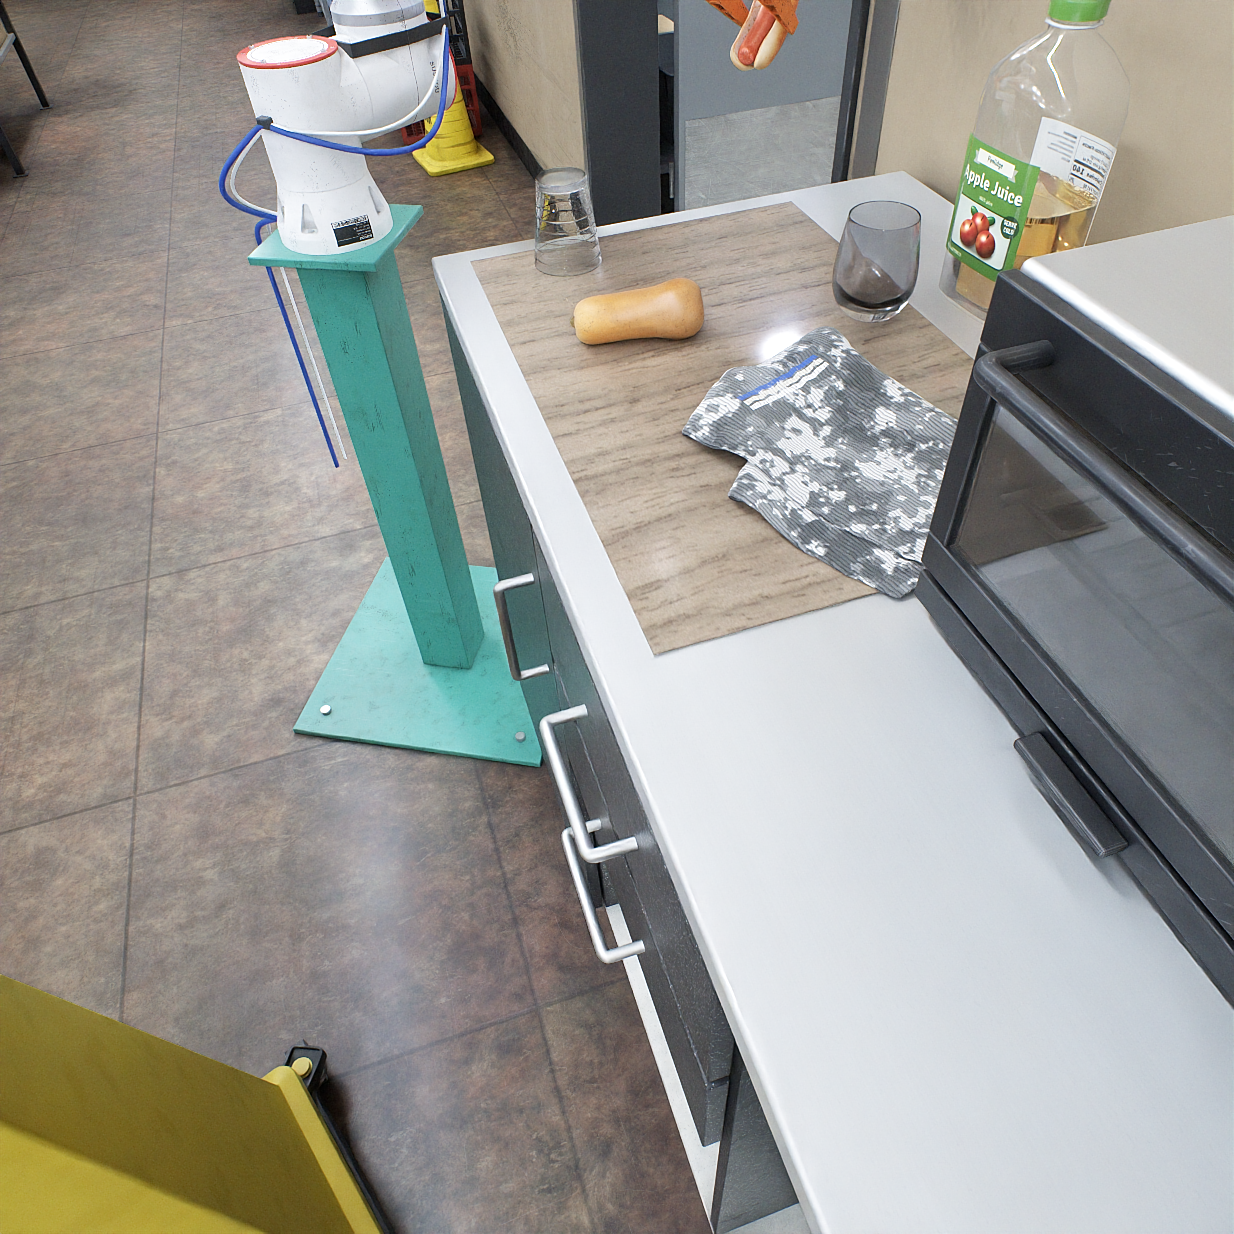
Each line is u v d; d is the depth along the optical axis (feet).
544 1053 4.282
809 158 9.470
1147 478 1.314
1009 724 1.892
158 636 6.292
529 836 5.082
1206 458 1.207
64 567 6.837
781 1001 1.524
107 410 8.315
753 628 2.111
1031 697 1.761
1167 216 2.818
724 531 2.337
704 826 1.759
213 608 6.459
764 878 1.679
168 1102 2.649
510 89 11.605
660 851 1.850
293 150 3.551
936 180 3.855
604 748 2.273
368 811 5.242
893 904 1.633
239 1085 3.320
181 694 5.918
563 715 2.418
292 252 3.835
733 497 2.402
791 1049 1.471
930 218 3.572
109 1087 2.372
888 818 1.753
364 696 5.780
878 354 2.888
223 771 5.482
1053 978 1.530
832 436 2.548
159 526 7.122
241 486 7.431
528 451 2.629
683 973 1.963
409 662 5.962
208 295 9.804
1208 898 1.415
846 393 2.625
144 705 5.868
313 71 3.389
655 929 2.232
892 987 1.532
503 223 10.737
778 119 9.081
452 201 11.253
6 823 5.297
